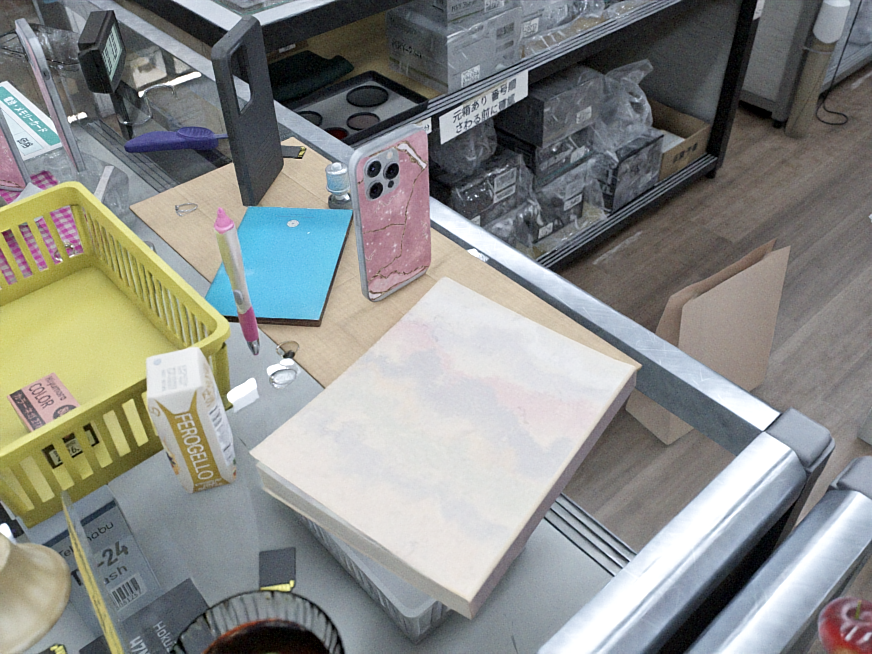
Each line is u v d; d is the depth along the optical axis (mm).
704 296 1553
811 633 671
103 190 847
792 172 2523
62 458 533
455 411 584
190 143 905
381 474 542
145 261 643
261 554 532
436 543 506
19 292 721
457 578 489
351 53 1682
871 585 1501
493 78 1597
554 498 547
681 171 2390
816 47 2468
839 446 1738
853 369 1904
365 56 1671
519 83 1615
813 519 556
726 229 2312
